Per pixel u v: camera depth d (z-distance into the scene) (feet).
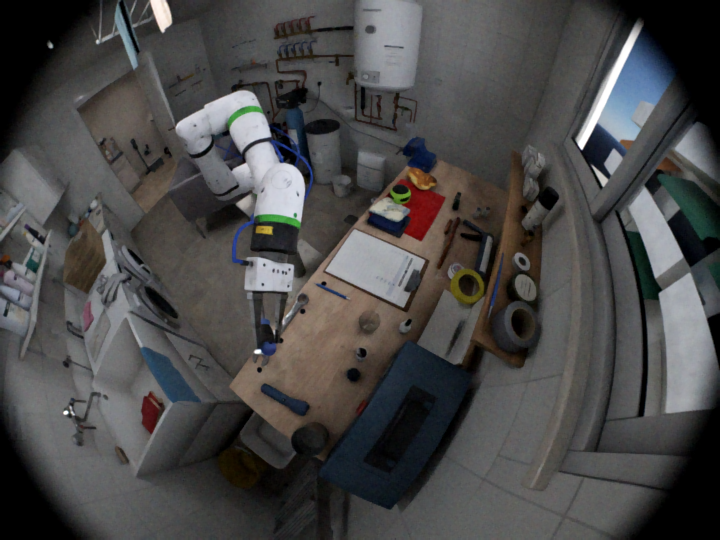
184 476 1.946
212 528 1.227
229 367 4.652
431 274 2.562
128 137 7.131
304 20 3.325
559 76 1.446
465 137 4.714
